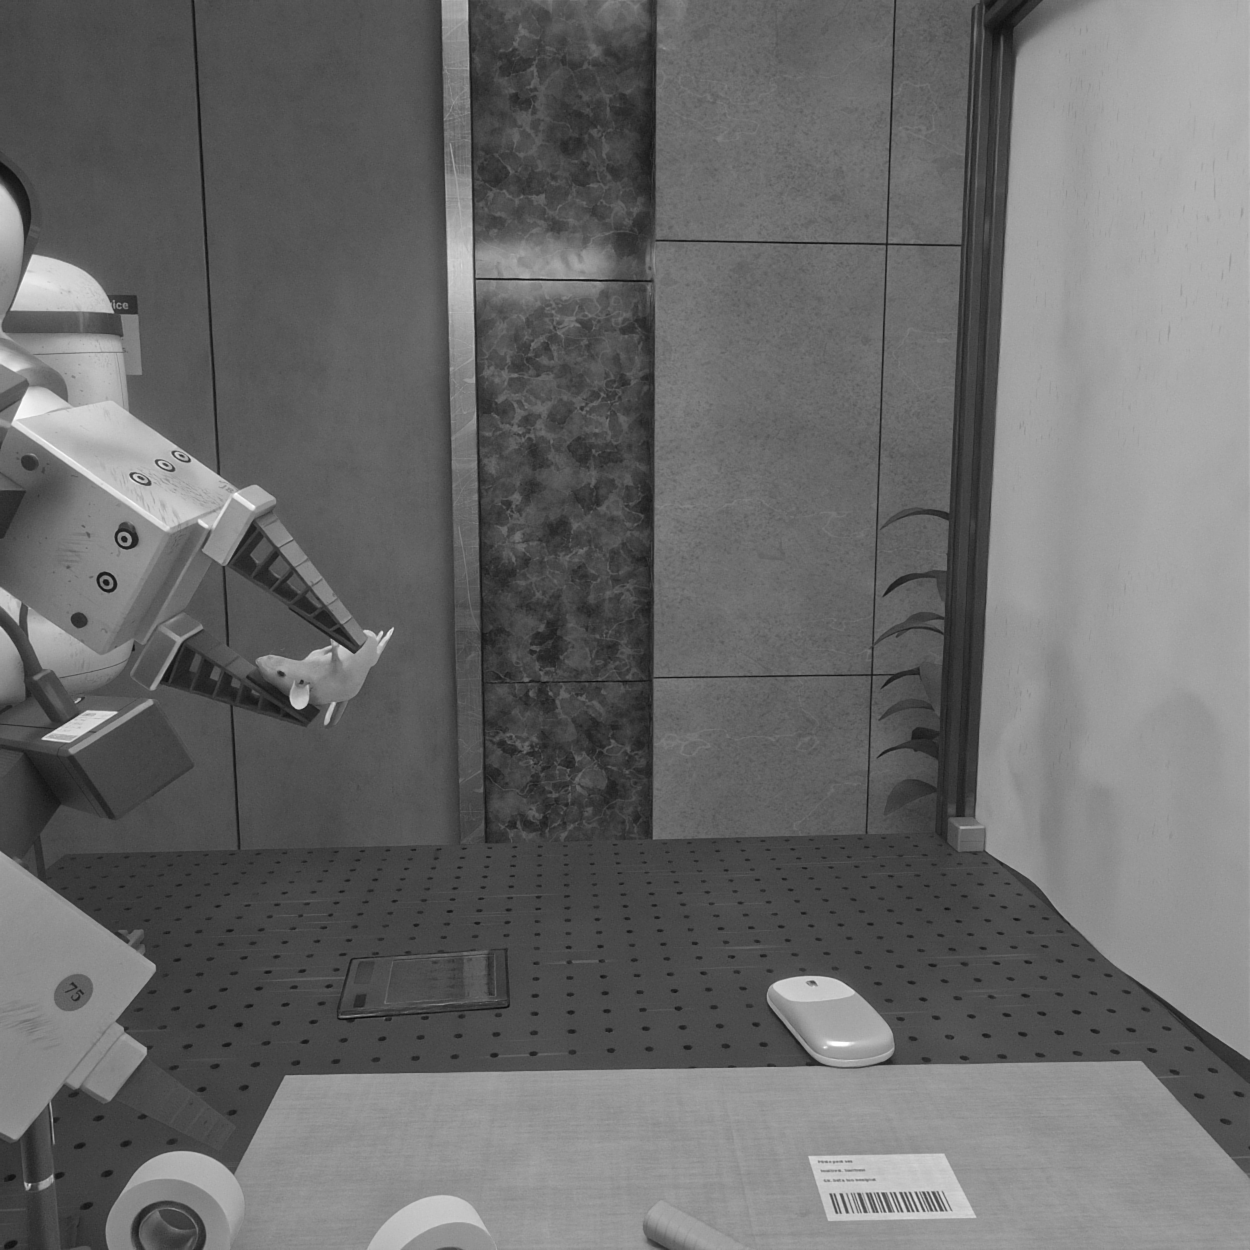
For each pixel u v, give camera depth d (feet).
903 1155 1.888
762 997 2.481
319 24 6.456
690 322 6.227
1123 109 2.600
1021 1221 1.722
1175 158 2.388
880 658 6.604
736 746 6.621
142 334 6.643
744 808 6.684
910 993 2.500
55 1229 1.434
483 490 6.607
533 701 6.823
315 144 6.553
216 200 6.560
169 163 6.510
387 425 6.827
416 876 3.218
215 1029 2.337
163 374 6.686
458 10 6.151
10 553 1.299
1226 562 2.248
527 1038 2.301
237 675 1.405
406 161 6.604
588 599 6.752
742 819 6.693
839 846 3.478
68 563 1.292
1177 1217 1.731
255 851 3.428
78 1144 1.942
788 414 6.345
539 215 6.393
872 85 6.106
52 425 1.287
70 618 1.317
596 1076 2.133
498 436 6.565
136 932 2.674
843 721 6.646
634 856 3.386
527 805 6.920
